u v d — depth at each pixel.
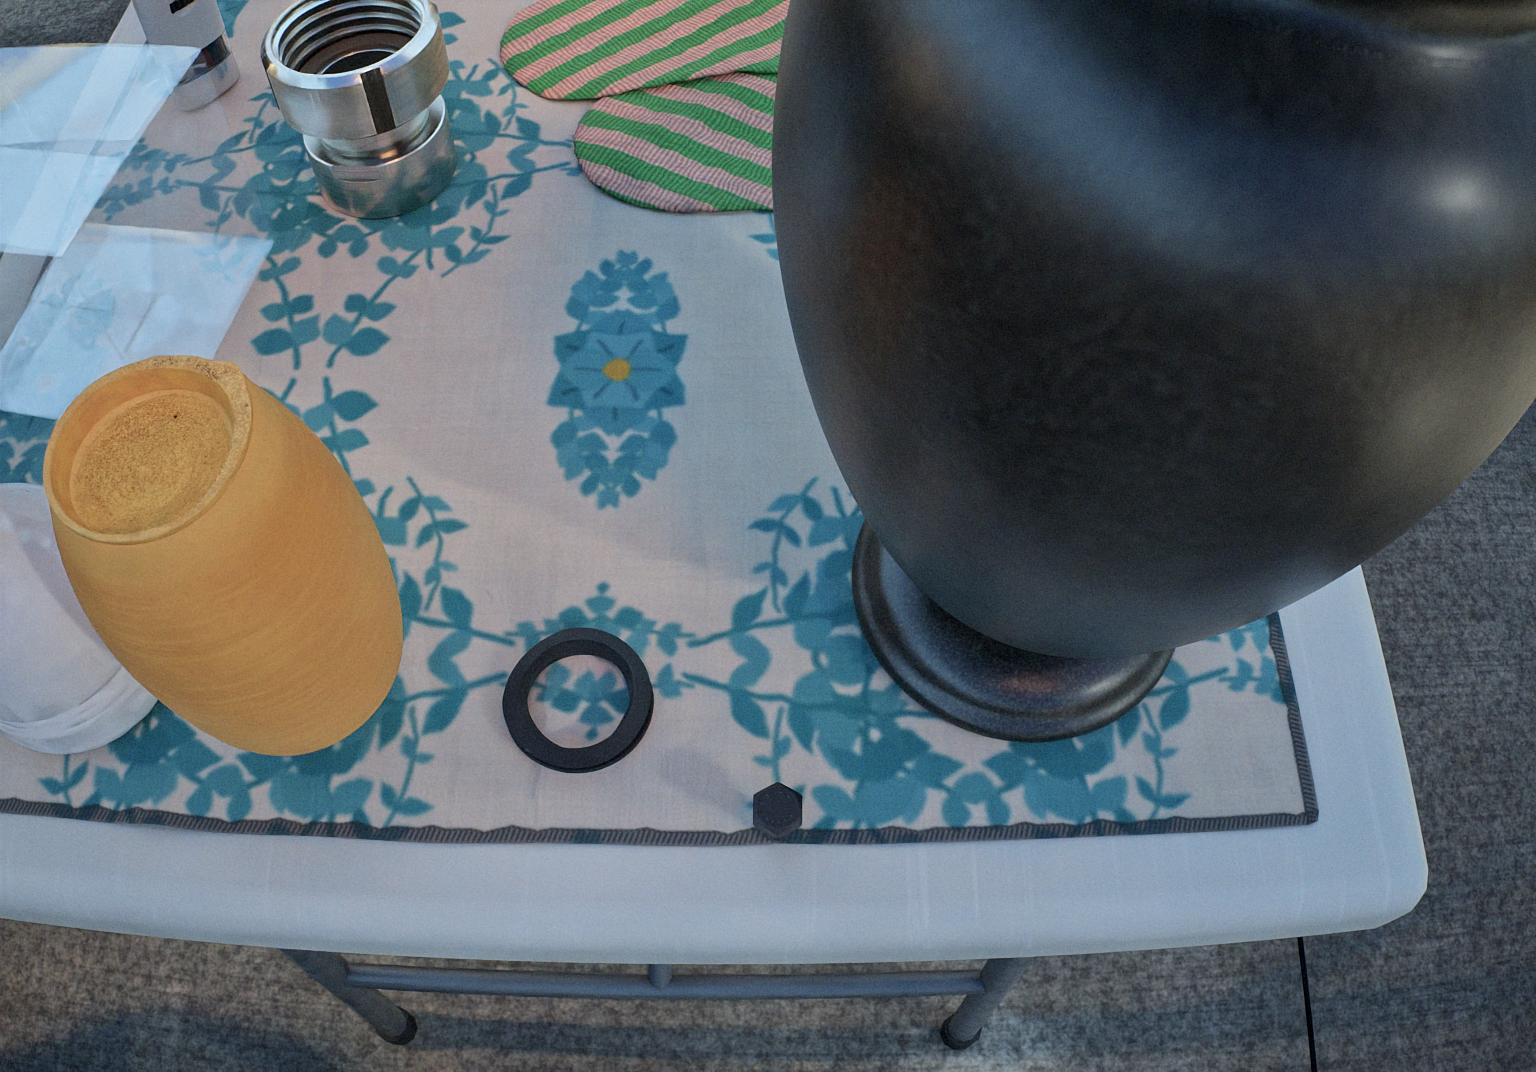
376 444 0.423
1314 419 0.173
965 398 0.198
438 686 0.377
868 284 0.200
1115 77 0.156
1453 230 0.152
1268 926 0.352
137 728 0.365
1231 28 0.150
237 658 0.266
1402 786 0.366
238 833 0.350
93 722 0.344
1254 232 0.155
